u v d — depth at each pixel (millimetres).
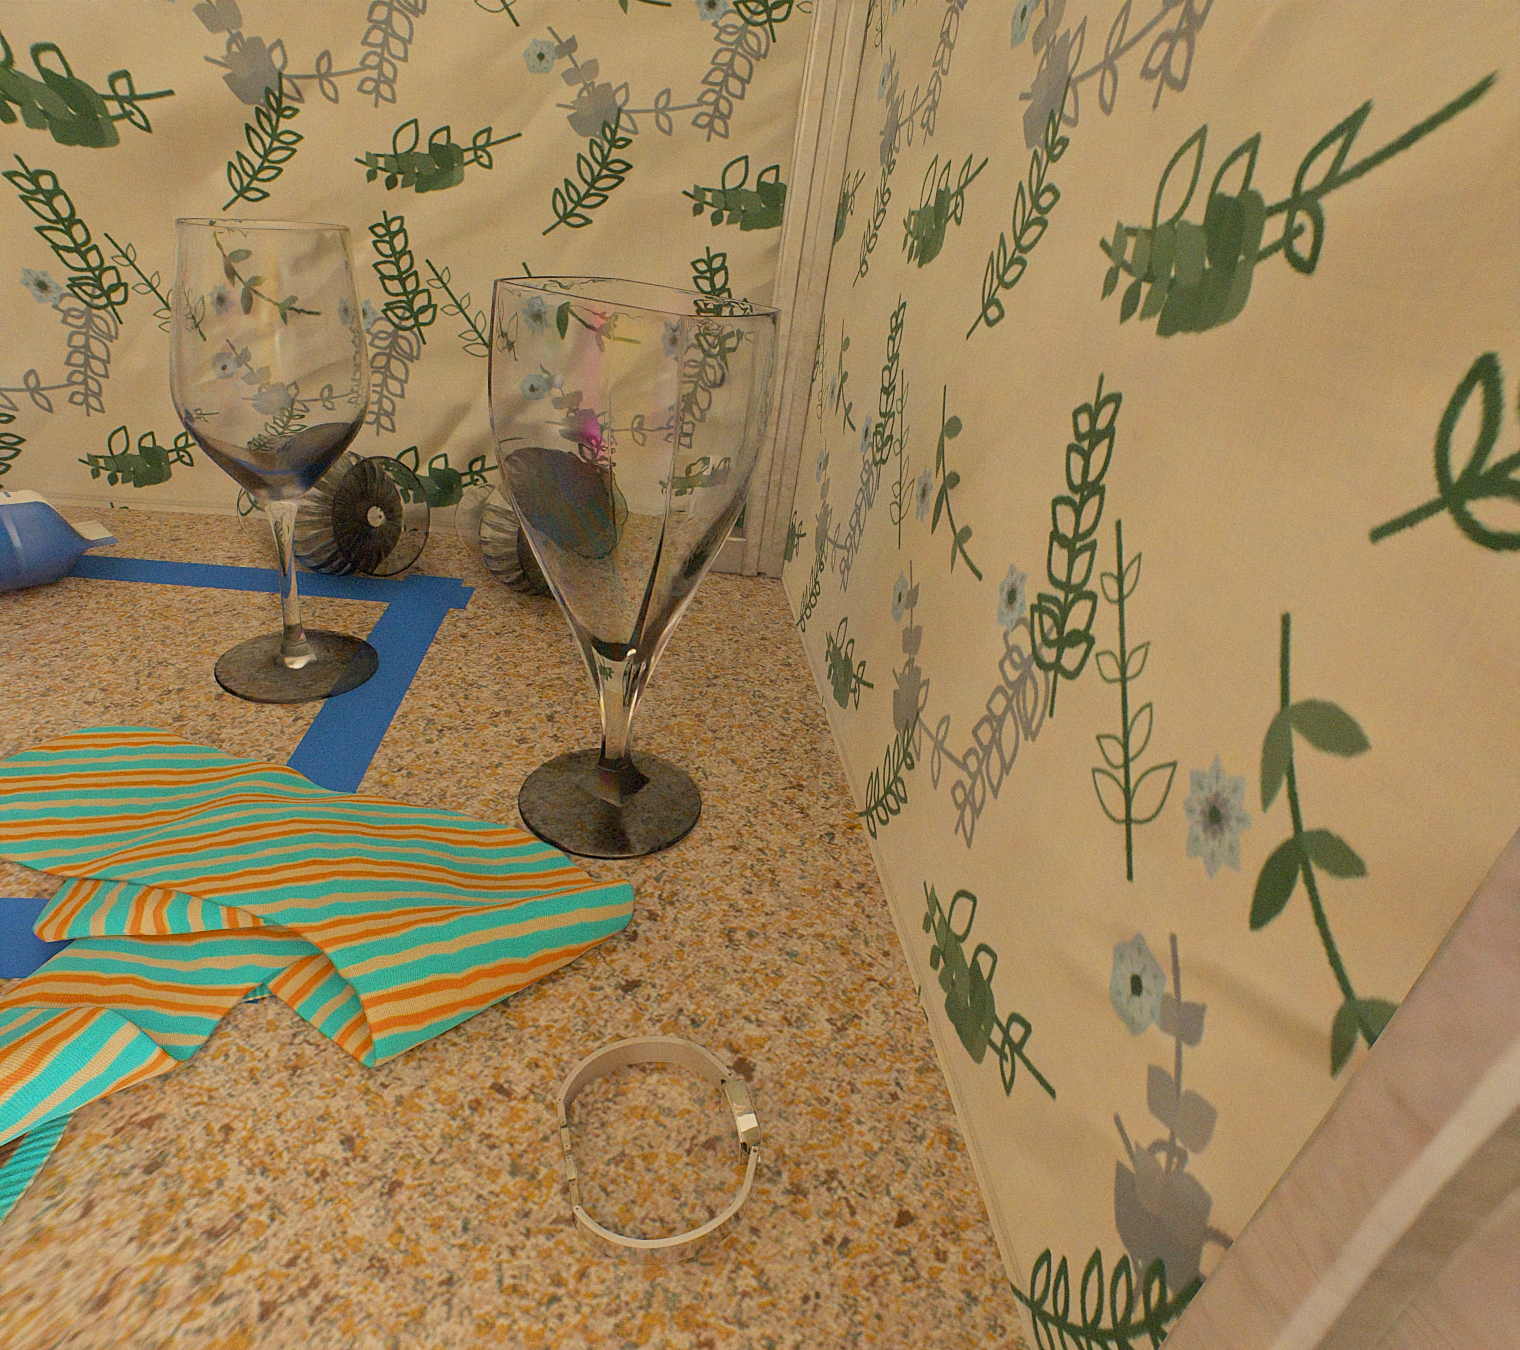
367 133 505
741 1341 199
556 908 288
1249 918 149
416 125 507
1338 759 131
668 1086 260
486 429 597
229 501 600
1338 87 137
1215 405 167
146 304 533
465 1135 237
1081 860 205
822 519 514
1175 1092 163
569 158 527
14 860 293
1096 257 216
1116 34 206
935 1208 237
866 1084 270
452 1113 242
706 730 440
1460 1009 77
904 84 400
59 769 337
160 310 536
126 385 554
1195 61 174
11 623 435
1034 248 253
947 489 311
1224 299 165
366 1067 250
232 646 448
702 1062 259
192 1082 234
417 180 522
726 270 567
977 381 291
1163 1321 157
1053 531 231
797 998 297
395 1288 197
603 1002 284
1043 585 234
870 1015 295
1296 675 142
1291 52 148
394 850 311
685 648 518
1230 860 155
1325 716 135
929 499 329
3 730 357
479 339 570
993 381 277
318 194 518
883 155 432
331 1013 262
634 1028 277
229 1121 226
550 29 491
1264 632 151
